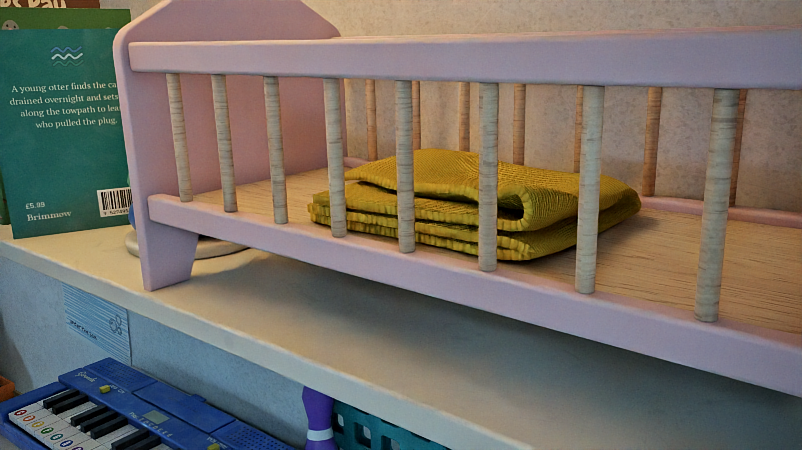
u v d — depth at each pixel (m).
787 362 0.262
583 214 0.305
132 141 0.521
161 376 1.066
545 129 0.561
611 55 0.279
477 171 0.515
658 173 0.510
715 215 0.270
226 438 0.817
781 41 0.241
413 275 0.374
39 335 1.341
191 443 0.810
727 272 0.358
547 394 0.381
